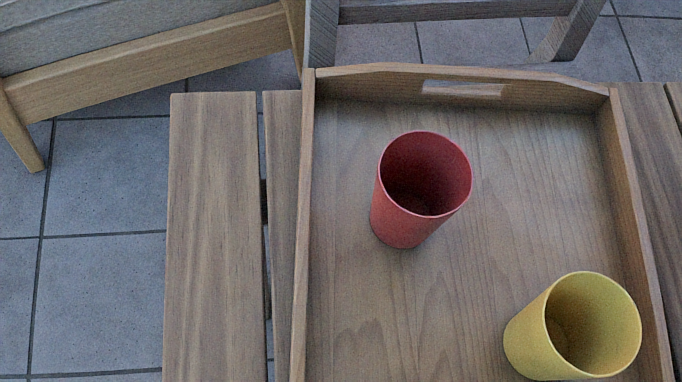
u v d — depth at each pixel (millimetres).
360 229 514
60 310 1178
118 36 1104
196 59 1203
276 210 524
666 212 561
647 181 574
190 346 469
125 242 1250
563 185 552
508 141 567
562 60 1019
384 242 508
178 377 458
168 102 1402
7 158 1302
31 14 975
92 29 1060
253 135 554
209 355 467
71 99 1154
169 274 491
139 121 1374
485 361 477
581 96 559
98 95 1178
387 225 466
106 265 1225
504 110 582
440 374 469
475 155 557
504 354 481
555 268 517
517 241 524
